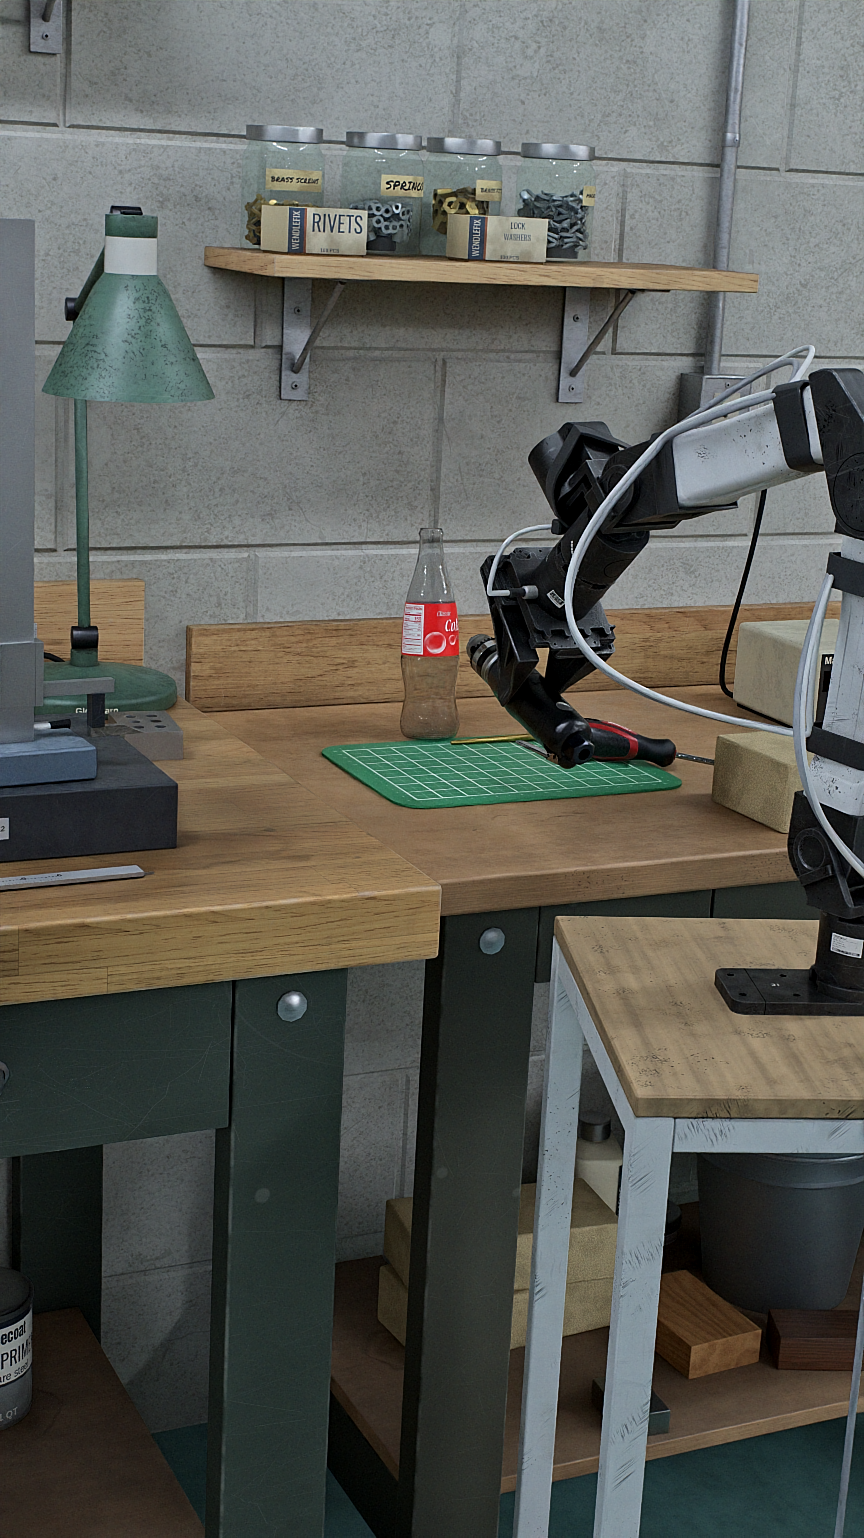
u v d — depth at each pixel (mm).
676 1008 1561
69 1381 2153
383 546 2303
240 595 2244
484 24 2197
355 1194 2492
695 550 2462
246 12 2093
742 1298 2362
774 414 1560
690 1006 1566
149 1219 2387
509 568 1814
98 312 1698
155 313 1702
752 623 2362
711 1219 2369
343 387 2233
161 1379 2446
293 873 1569
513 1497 2378
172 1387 2455
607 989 1591
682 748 2194
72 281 2089
